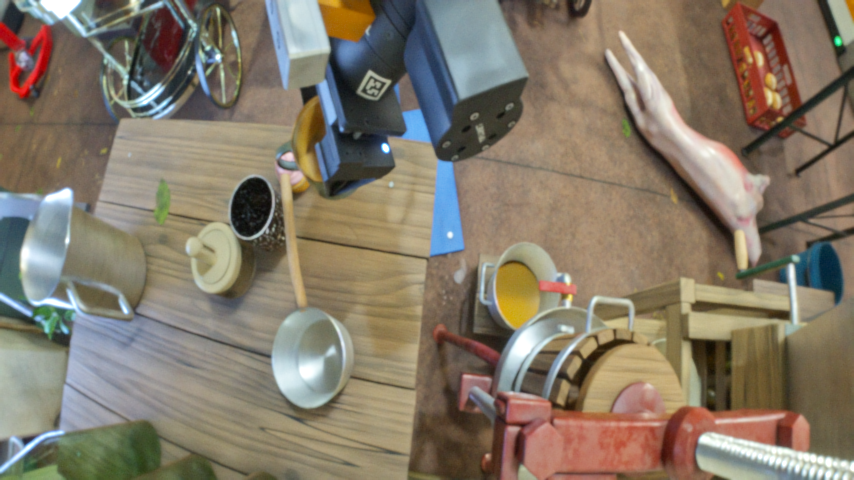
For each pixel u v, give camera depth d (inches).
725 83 58.08
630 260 51.00
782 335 17.94
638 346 15.41
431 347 49.56
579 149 55.34
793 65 59.51
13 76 64.09
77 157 59.64
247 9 64.68
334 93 9.30
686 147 48.20
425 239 20.55
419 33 7.28
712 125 55.91
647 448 11.08
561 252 51.77
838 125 38.74
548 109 57.08
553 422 11.62
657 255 50.95
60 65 66.71
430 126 7.64
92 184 57.86
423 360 49.21
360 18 8.21
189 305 20.13
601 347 21.52
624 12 61.88
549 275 39.45
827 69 59.51
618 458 11.09
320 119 14.91
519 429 11.59
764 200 52.13
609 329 17.30
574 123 56.41
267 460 18.06
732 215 46.72
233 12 64.78
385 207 21.04
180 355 19.45
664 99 48.78
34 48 66.08
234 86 60.49
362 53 9.06
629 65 58.94
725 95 57.42
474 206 53.79
